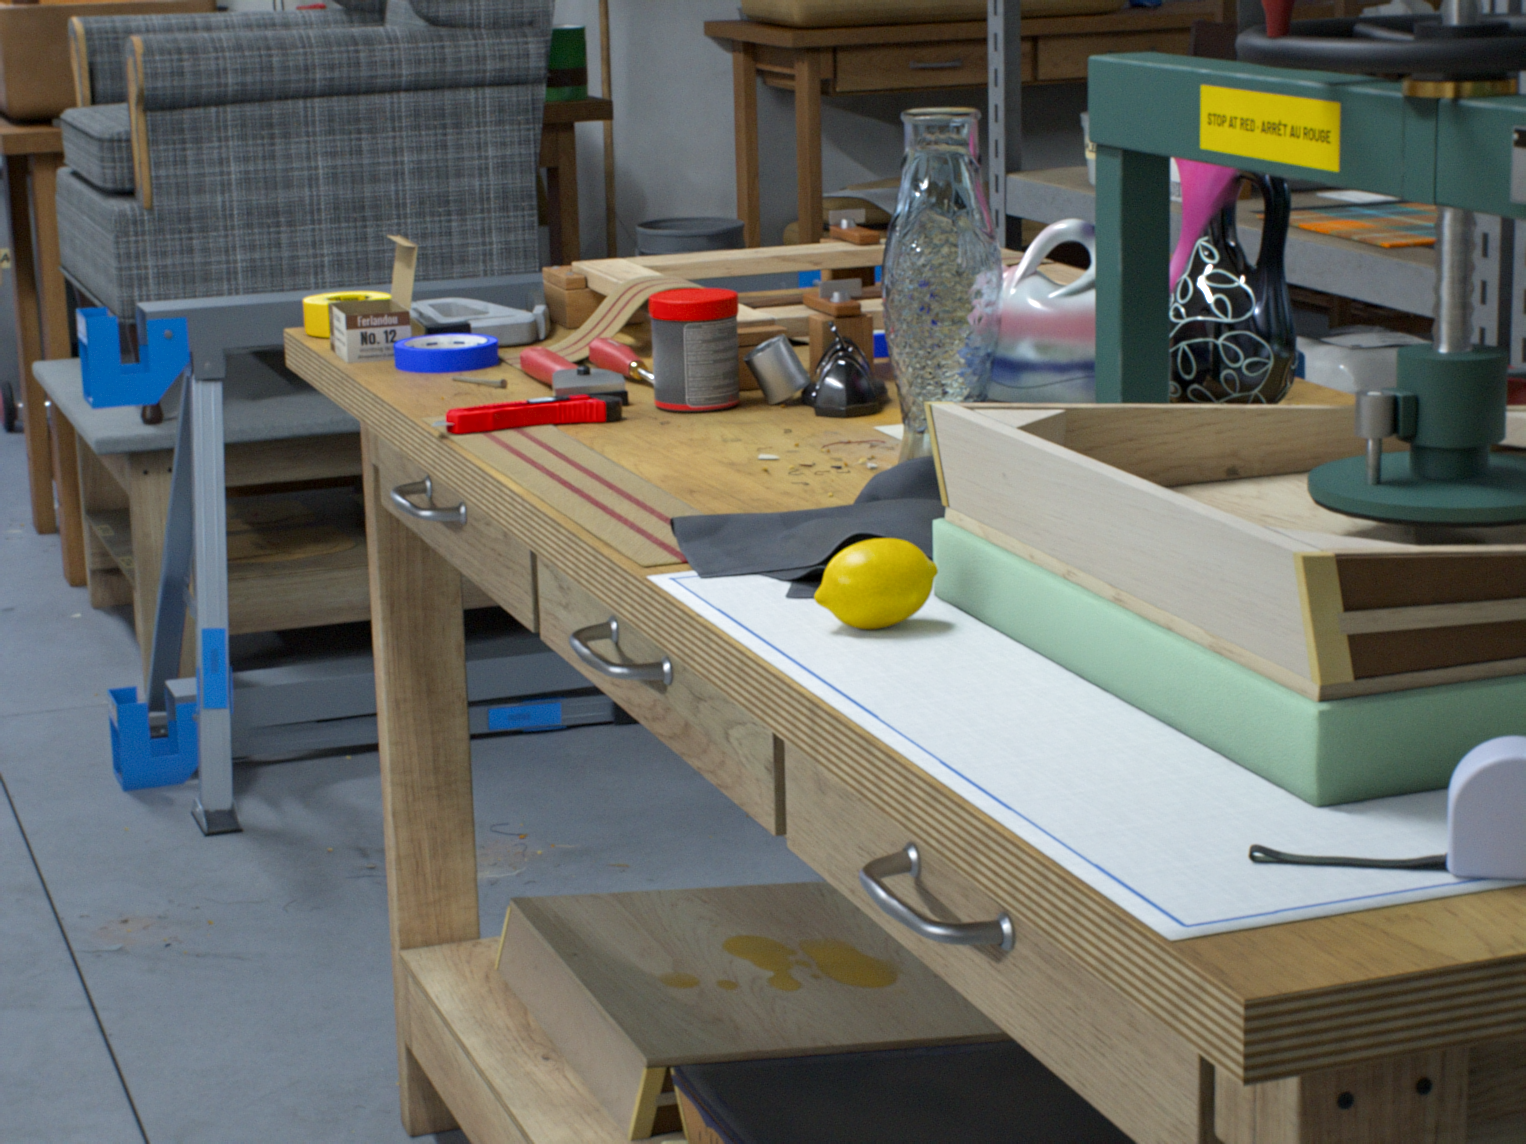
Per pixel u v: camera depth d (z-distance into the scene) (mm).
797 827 1904
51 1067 3408
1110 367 2084
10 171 5954
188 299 4387
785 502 2187
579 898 3083
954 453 1839
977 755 1565
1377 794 1474
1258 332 2247
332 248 4828
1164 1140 1447
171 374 4309
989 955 1629
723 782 2038
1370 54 1577
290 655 5144
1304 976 1253
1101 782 1514
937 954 1700
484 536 2598
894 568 1796
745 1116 2454
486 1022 2942
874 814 1772
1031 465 1728
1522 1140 1466
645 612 1968
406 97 4817
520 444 2420
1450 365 1686
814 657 1763
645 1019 2749
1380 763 1471
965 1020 2798
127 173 4795
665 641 1933
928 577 1808
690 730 2096
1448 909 1326
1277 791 1493
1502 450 1997
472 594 5091
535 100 4898
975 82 7974
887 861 1703
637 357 2705
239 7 7913
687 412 2548
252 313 4333
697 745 2084
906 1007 2822
